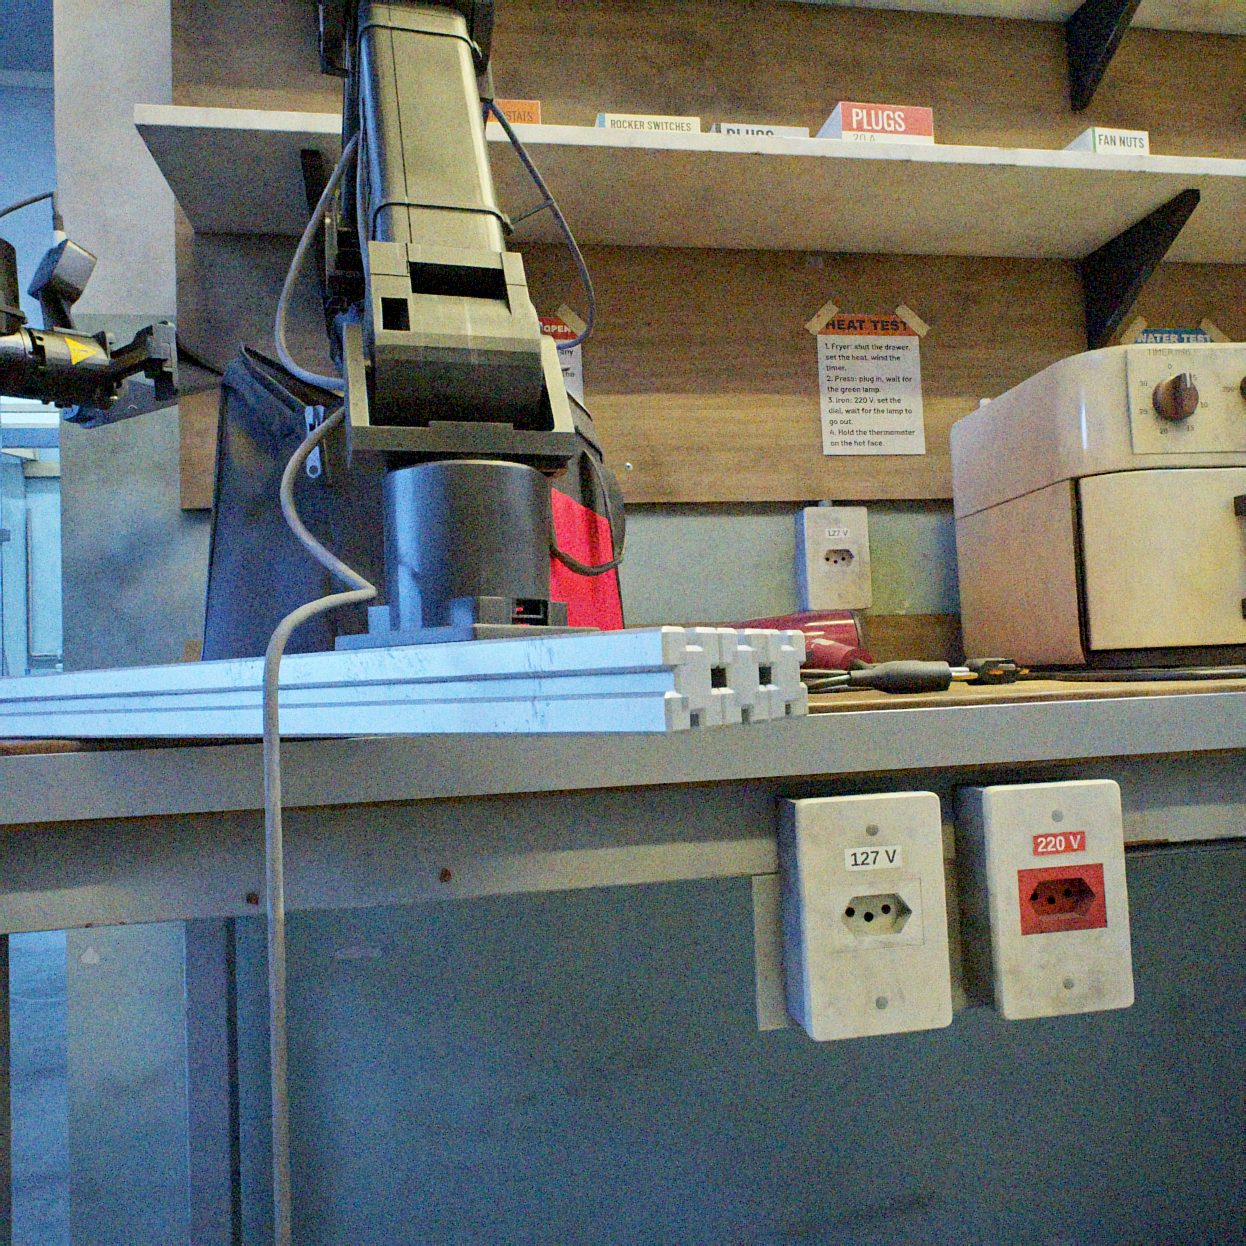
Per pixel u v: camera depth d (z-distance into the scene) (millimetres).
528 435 371
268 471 646
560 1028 1094
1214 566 825
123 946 1026
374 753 478
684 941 1123
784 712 332
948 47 1226
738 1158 1118
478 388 378
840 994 492
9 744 454
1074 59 1239
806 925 492
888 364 1186
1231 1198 1215
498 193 1007
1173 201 1081
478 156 441
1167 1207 1201
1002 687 652
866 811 500
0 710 505
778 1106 1129
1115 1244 1187
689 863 527
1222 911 1237
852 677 602
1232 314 1270
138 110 858
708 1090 1117
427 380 372
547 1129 1086
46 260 834
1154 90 1271
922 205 1073
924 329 1195
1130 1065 1204
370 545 619
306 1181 1042
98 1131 1012
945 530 1206
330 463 611
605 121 976
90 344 827
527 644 304
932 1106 1159
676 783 503
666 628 278
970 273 1212
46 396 810
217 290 1064
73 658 1035
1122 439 831
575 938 1103
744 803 534
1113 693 546
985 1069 1173
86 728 447
